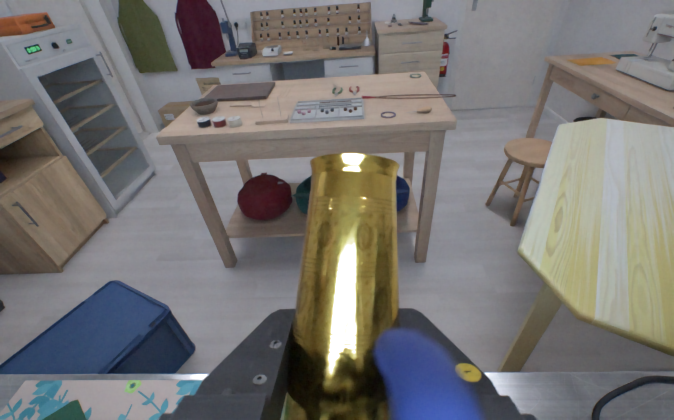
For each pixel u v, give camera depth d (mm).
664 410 401
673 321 648
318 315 157
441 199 2257
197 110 1458
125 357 1159
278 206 1830
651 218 889
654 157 1134
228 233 1814
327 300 157
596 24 2572
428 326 178
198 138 1316
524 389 431
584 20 2704
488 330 1454
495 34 3034
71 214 1996
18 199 1689
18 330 1629
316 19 2915
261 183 1880
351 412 147
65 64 1954
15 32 1792
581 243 833
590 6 2630
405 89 1572
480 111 3451
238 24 3056
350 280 156
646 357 1313
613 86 1712
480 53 3141
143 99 3373
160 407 442
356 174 164
